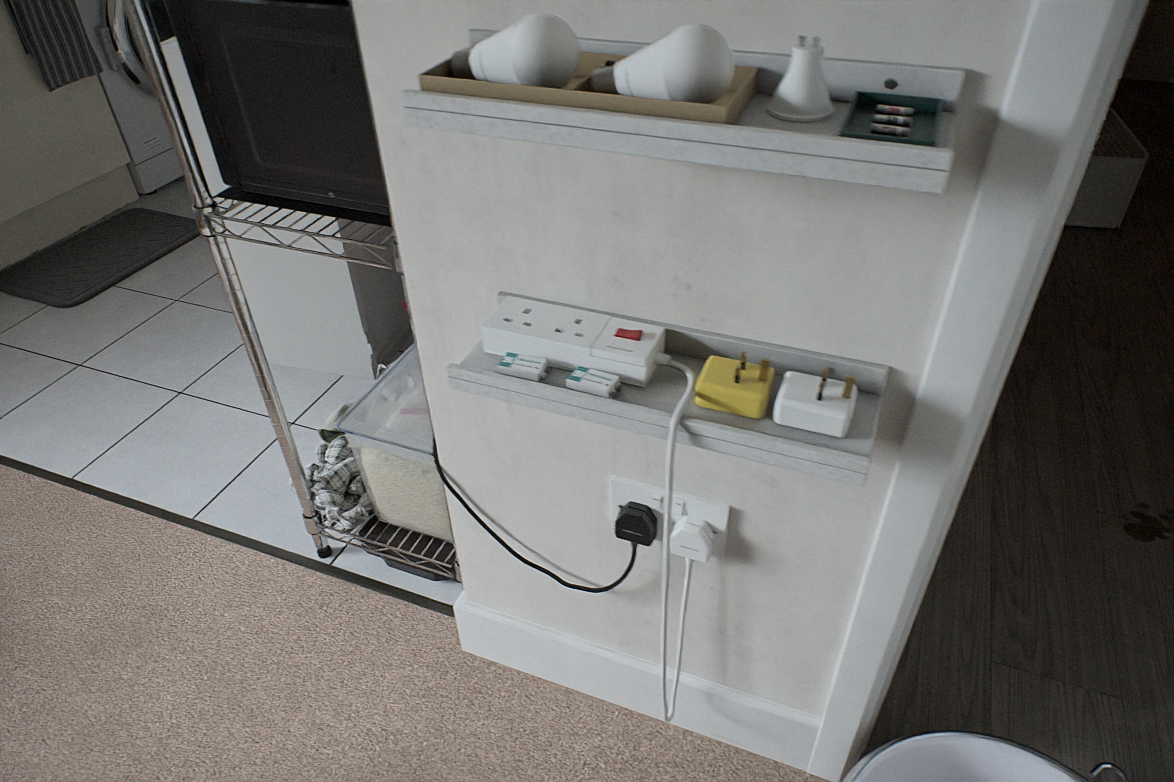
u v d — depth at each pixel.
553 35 0.606
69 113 2.518
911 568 0.869
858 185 0.664
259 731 1.255
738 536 0.965
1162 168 2.846
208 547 1.558
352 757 1.218
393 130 0.806
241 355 2.071
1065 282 2.253
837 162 0.535
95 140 2.618
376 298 1.955
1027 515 1.570
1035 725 1.231
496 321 0.821
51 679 1.337
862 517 0.874
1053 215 0.611
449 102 0.619
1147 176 2.796
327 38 0.899
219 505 1.647
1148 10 3.451
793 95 0.585
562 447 0.989
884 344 0.741
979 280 0.656
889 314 0.721
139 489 1.690
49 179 2.504
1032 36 0.544
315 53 0.914
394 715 1.271
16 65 2.341
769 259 0.734
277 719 1.270
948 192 0.640
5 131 2.351
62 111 2.496
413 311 0.947
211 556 1.539
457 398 1.009
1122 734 1.216
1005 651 1.334
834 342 0.759
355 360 1.947
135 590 1.479
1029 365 1.953
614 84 0.615
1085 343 2.019
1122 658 1.318
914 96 0.592
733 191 0.708
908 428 0.768
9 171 2.386
